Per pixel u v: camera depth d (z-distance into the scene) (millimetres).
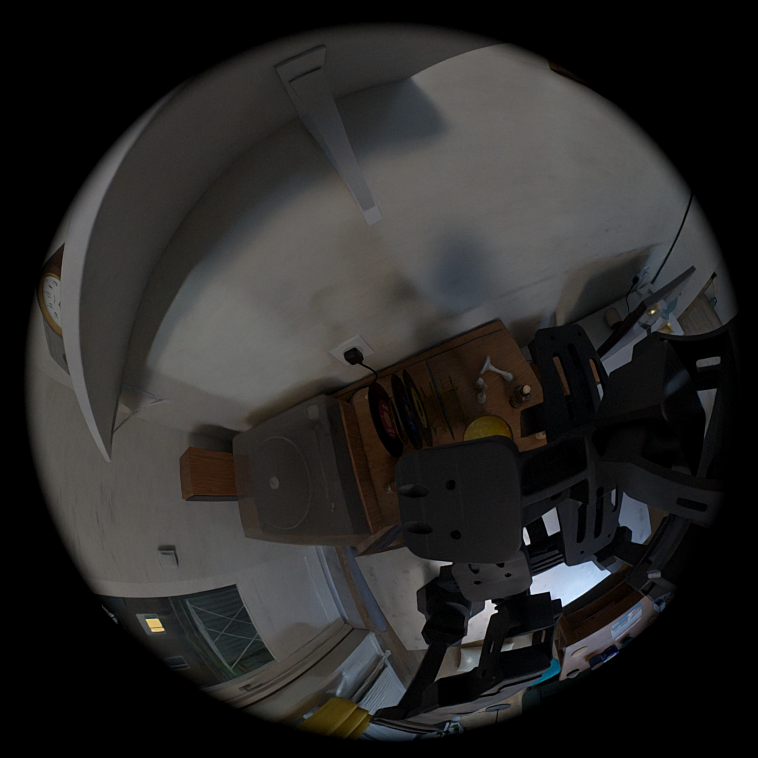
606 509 56
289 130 89
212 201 125
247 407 596
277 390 561
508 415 427
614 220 191
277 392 571
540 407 112
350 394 611
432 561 422
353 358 472
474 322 522
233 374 432
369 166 159
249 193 142
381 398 453
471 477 59
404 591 403
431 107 84
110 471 200
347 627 780
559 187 168
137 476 310
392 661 546
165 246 127
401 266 320
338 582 1014
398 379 455
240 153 83
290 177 146
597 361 82
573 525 62
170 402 419
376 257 293
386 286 353
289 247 234
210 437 725
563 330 93
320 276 296
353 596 936
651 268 330
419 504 68
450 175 180
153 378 312
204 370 378
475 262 338
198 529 449
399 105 82
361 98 69
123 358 192
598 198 155
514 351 467
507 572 71
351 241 256
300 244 236
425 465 70
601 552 168
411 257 307
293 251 242
